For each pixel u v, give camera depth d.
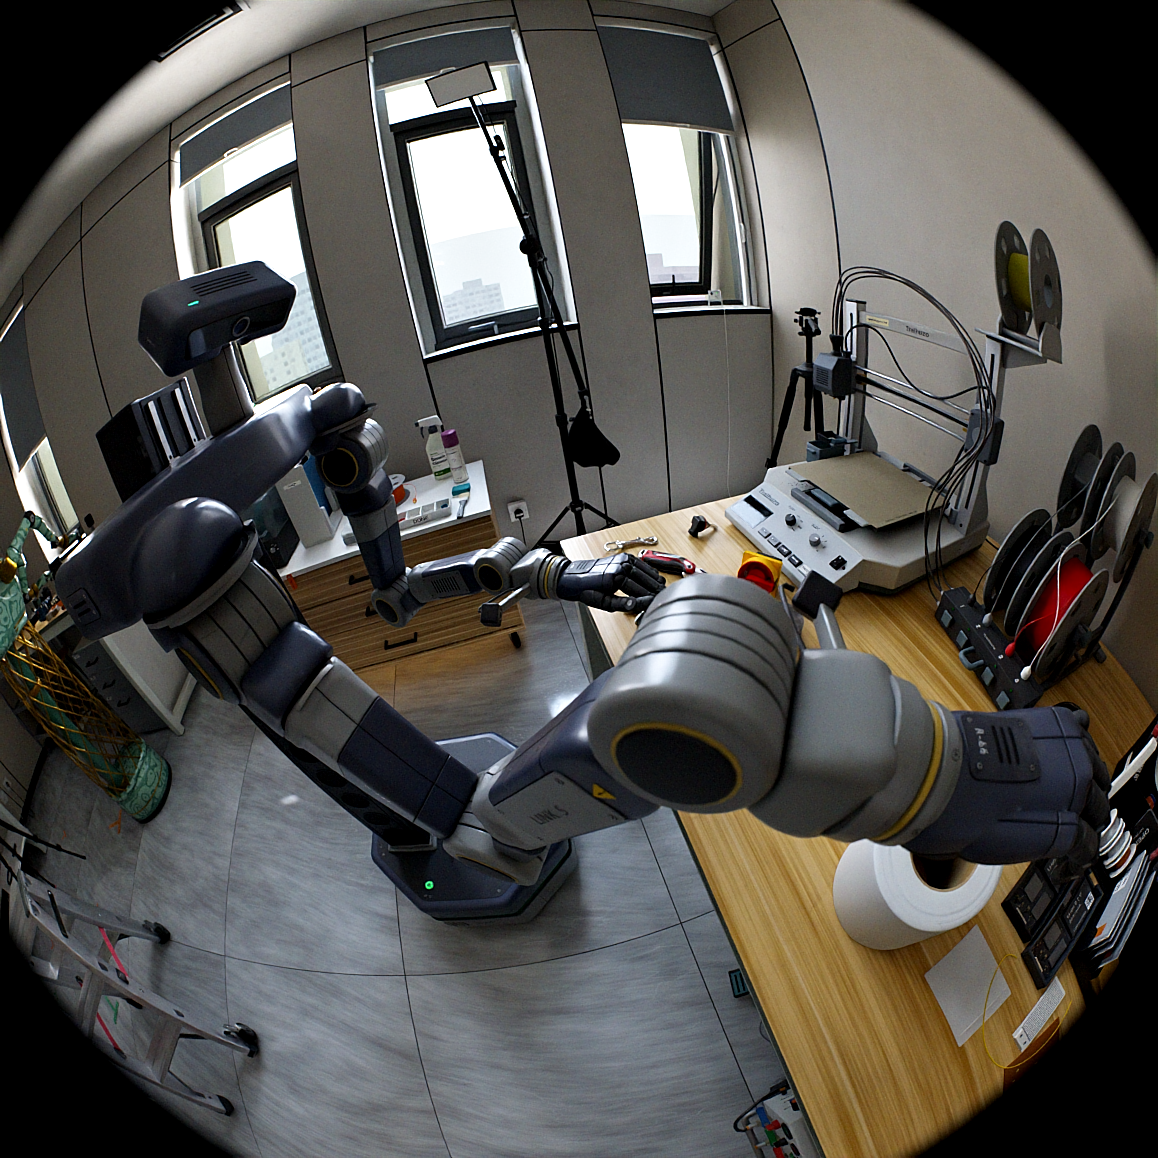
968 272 0.454
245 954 0.716
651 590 0.529
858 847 0.285
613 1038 0.606
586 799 0.176
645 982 0.724
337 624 1.395
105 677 1.231
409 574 0.727
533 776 0.191
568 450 1.600
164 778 1.220
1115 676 0.285
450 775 0.345
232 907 0.851
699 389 1.870
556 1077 0.521
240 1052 0.383
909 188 0.454
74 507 1.177
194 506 0.232
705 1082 0.455
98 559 0.181
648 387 1.817
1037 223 0.202
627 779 0.143
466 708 1.518
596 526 2.164
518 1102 0.455
